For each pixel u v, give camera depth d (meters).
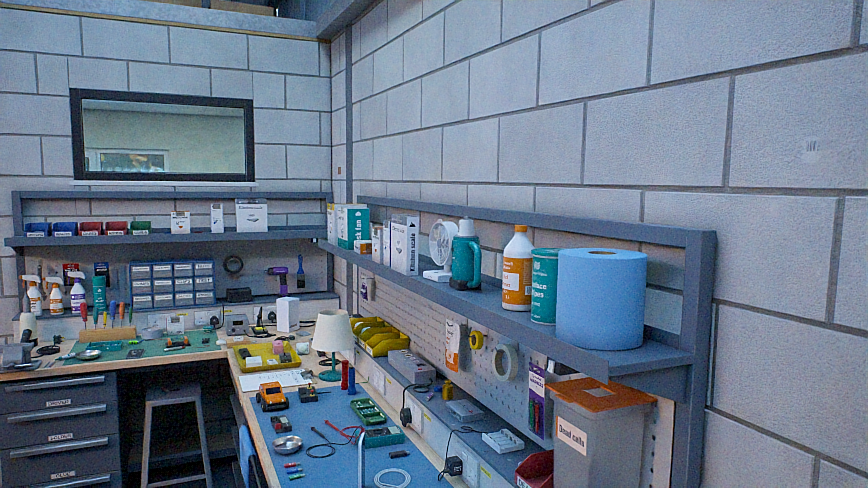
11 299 3.348
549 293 1.408
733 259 1.160
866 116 0.930
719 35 1.171
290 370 2.815
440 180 2.405
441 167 2.395
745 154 1.128
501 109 1.947
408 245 2.106
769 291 1.092
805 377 1.035
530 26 1.776
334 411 2.331
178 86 3.577
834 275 0.988
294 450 1.962
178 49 3.555
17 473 2.834
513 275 1.549
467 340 2.121
